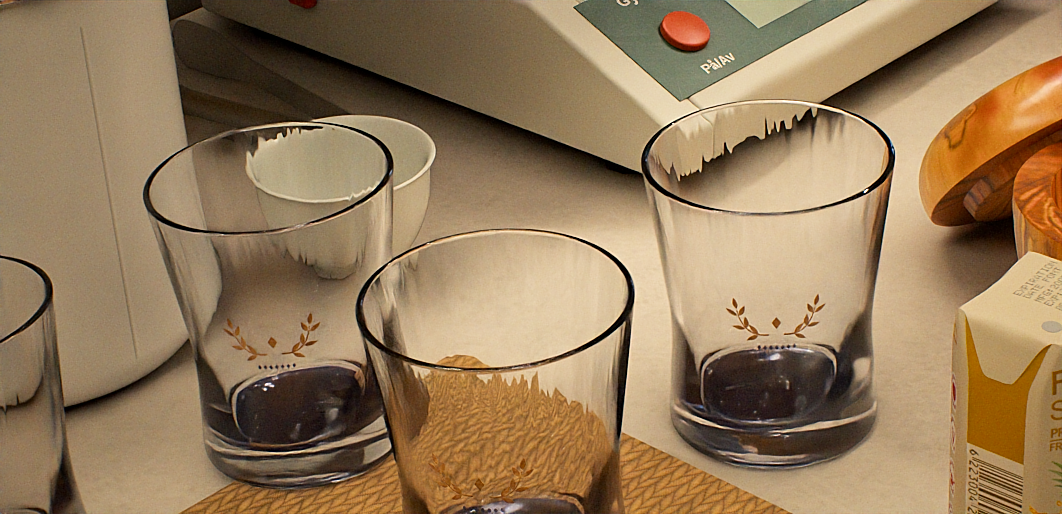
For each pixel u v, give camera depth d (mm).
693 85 946
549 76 964
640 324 874
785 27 984
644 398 831
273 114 1010
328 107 1020
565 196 963
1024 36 1063
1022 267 689
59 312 822
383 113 1039
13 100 783
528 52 967
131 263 832
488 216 953
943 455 790
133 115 815
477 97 1001
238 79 1071
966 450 688
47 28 778
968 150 847
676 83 944
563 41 949
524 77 975
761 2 990
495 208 958
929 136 986
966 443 687
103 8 791
